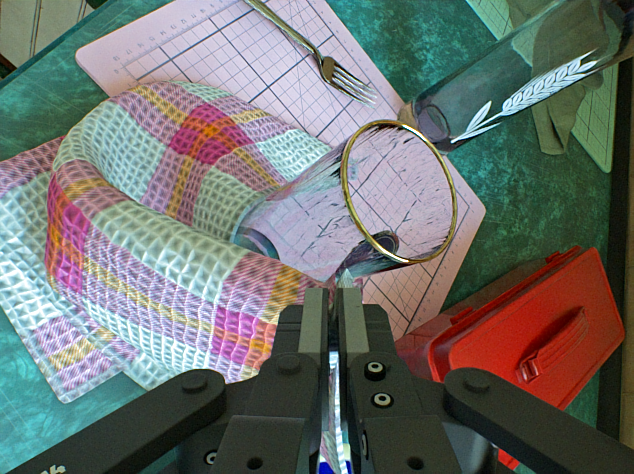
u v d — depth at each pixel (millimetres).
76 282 190
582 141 639
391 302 348
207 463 89
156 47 288
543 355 318
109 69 267
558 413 80
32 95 241
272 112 329
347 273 148
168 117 260
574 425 77
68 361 217
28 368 210
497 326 306
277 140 287
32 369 210
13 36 879
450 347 273
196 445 87
